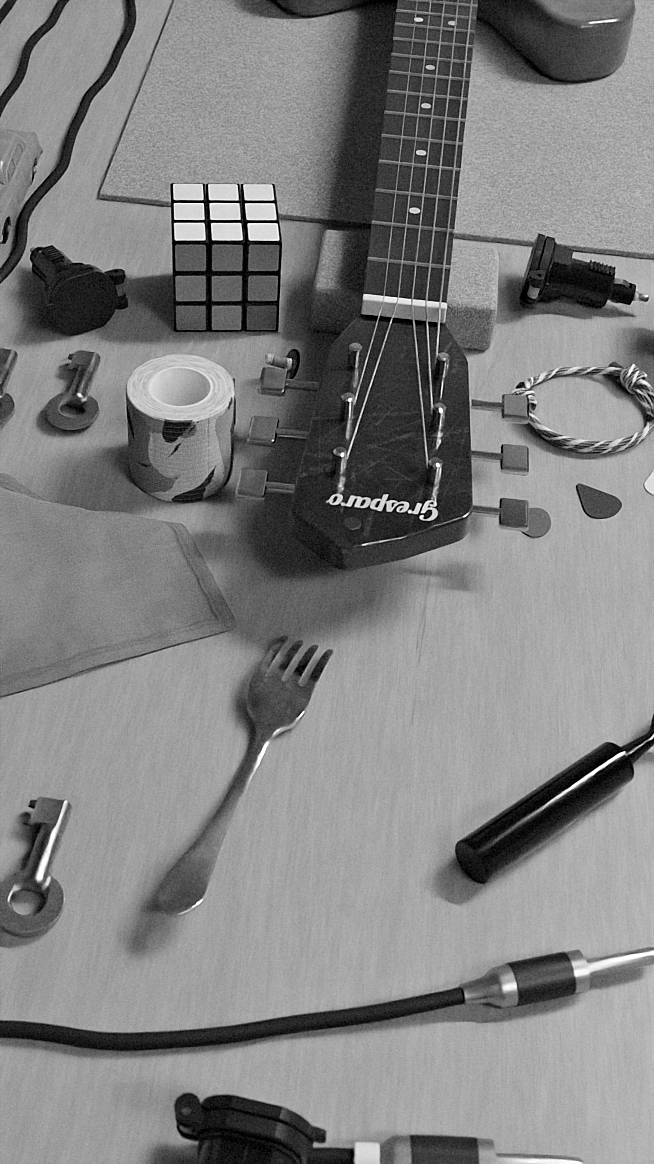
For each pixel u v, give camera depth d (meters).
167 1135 0.482
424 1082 0.500
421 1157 0.468
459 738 0.605
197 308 0.774
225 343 0.782
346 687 0.620
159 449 0.670
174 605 0.645
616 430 0.751
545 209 0.888
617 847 0.572
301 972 0.526
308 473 0.637
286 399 0.752
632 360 0.794
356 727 0.606
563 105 0.979
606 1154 0.487
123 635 0.630
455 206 0.784
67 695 0.608
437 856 0.564
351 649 0.636
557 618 0.656
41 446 0.715
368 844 0.566
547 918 0.548
